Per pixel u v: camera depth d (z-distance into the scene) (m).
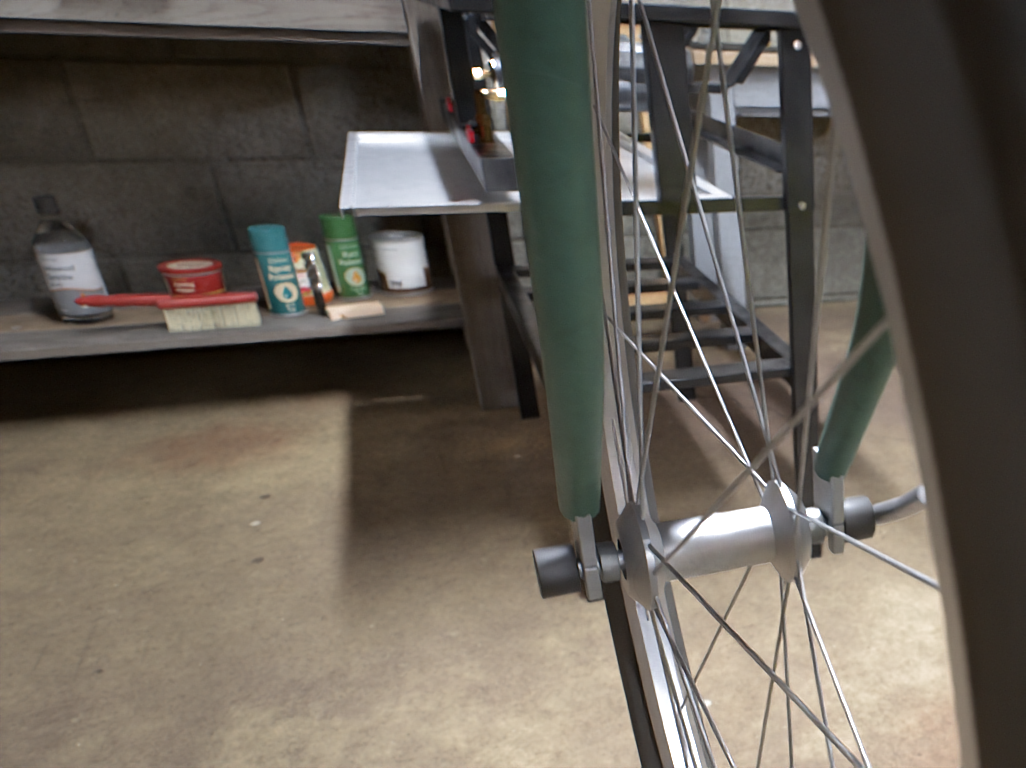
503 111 2.459
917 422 0.188
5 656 1.295
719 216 2.436
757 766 0.528
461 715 1.235
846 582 1.570
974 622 0.156
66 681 1.256
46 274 1.894
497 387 2.130
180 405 2.082
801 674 1.346
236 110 2.226
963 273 0.145
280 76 2.235
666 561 0.391
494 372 2.114
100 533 1.591
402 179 1.407
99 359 2.306
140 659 1.304
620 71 1.314
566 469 0.365
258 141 2.268
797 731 1.240
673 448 2.009
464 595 1.481
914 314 0.155
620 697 1.282
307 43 2.231
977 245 0.143
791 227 1.375
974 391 0.146
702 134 1.687
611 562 0.417
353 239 2.160
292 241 2.379
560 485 0.378
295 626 1.388
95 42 2.075
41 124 2.091
